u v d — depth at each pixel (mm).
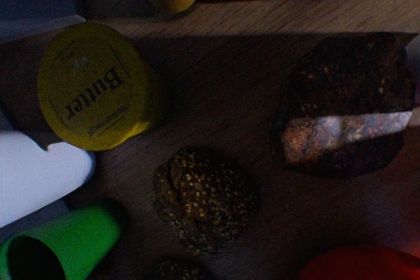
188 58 206
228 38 196
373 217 186
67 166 190
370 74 138
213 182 179
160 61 212
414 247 182
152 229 237
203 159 190
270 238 209
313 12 178
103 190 245
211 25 198
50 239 151
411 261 136
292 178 198
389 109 146
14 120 262
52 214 255
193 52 204
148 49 214
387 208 183
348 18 173
